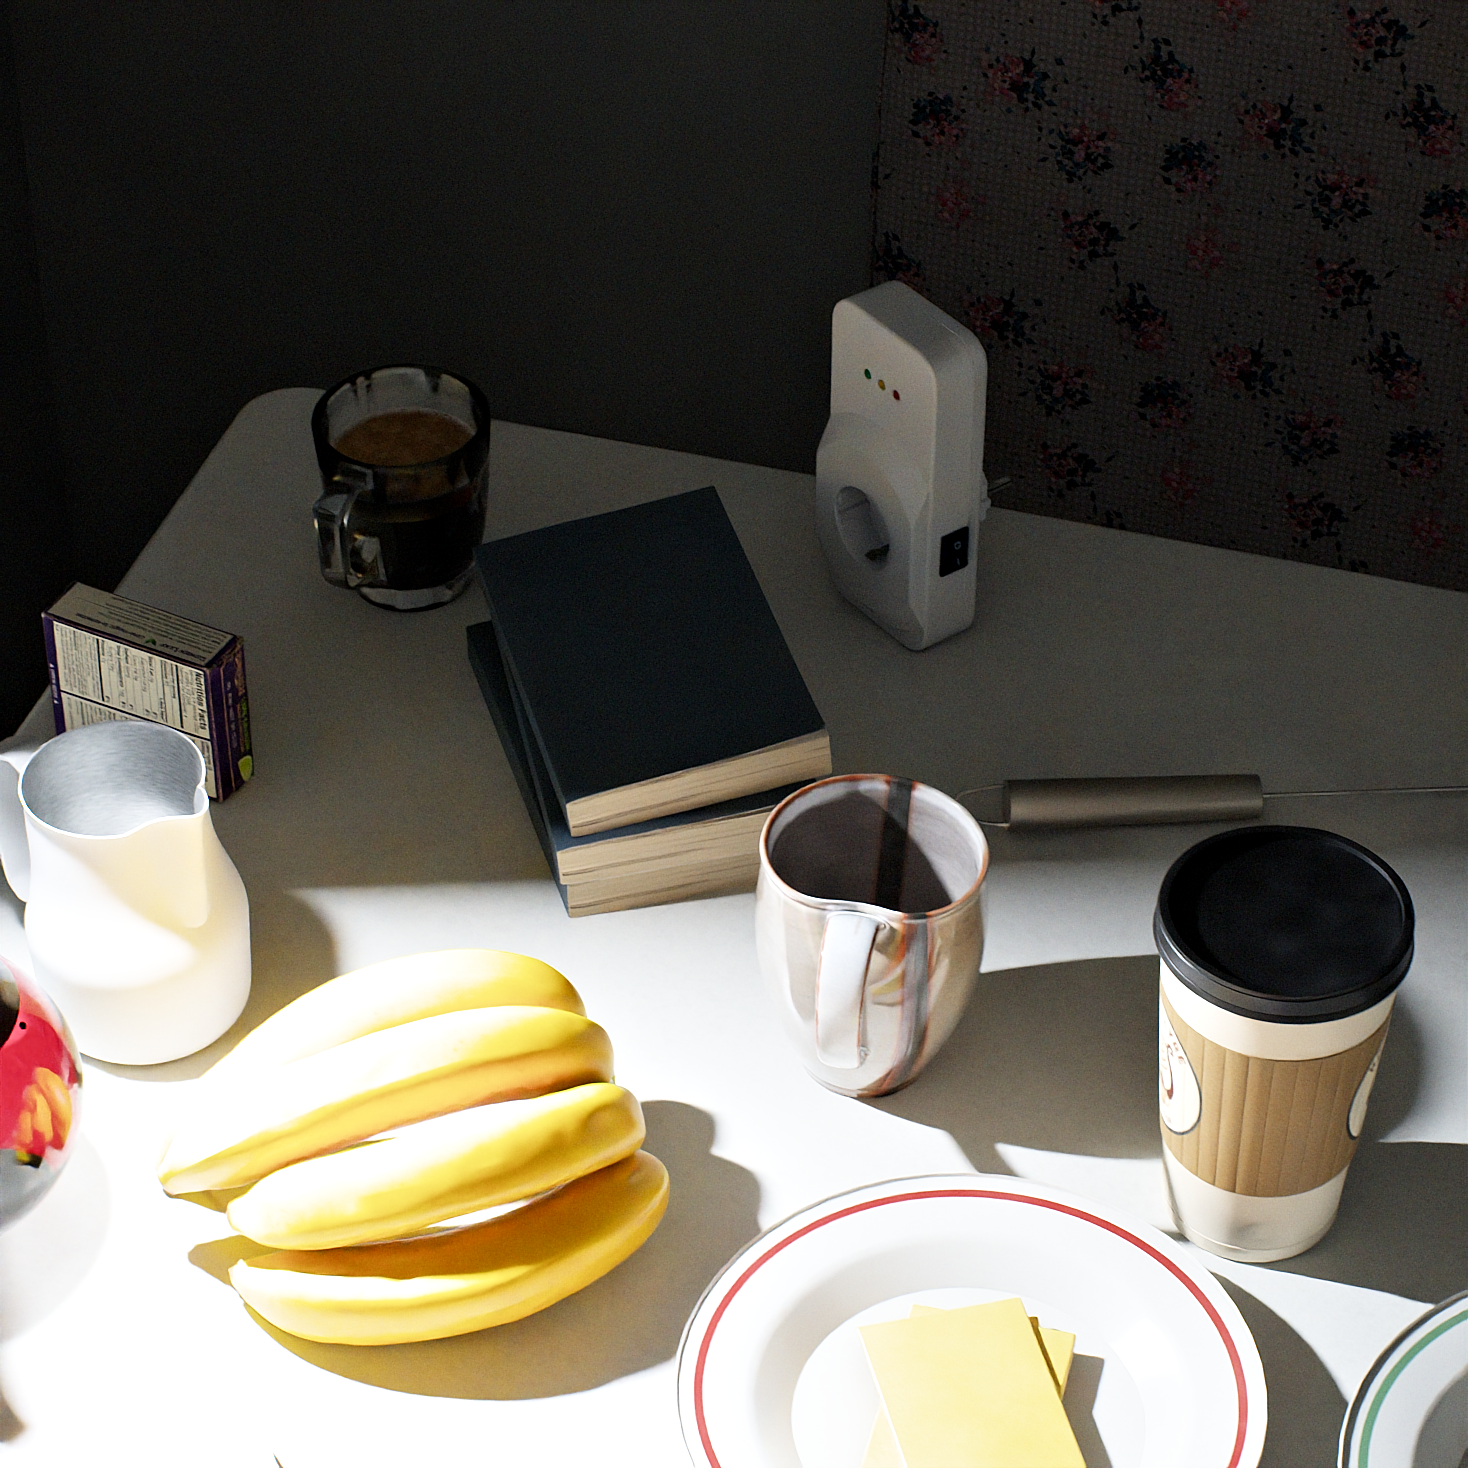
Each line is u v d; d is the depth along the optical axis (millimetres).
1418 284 2036
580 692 1580
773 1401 1349
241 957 1494
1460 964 1542
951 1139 1466
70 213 2517
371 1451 1345
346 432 1713
